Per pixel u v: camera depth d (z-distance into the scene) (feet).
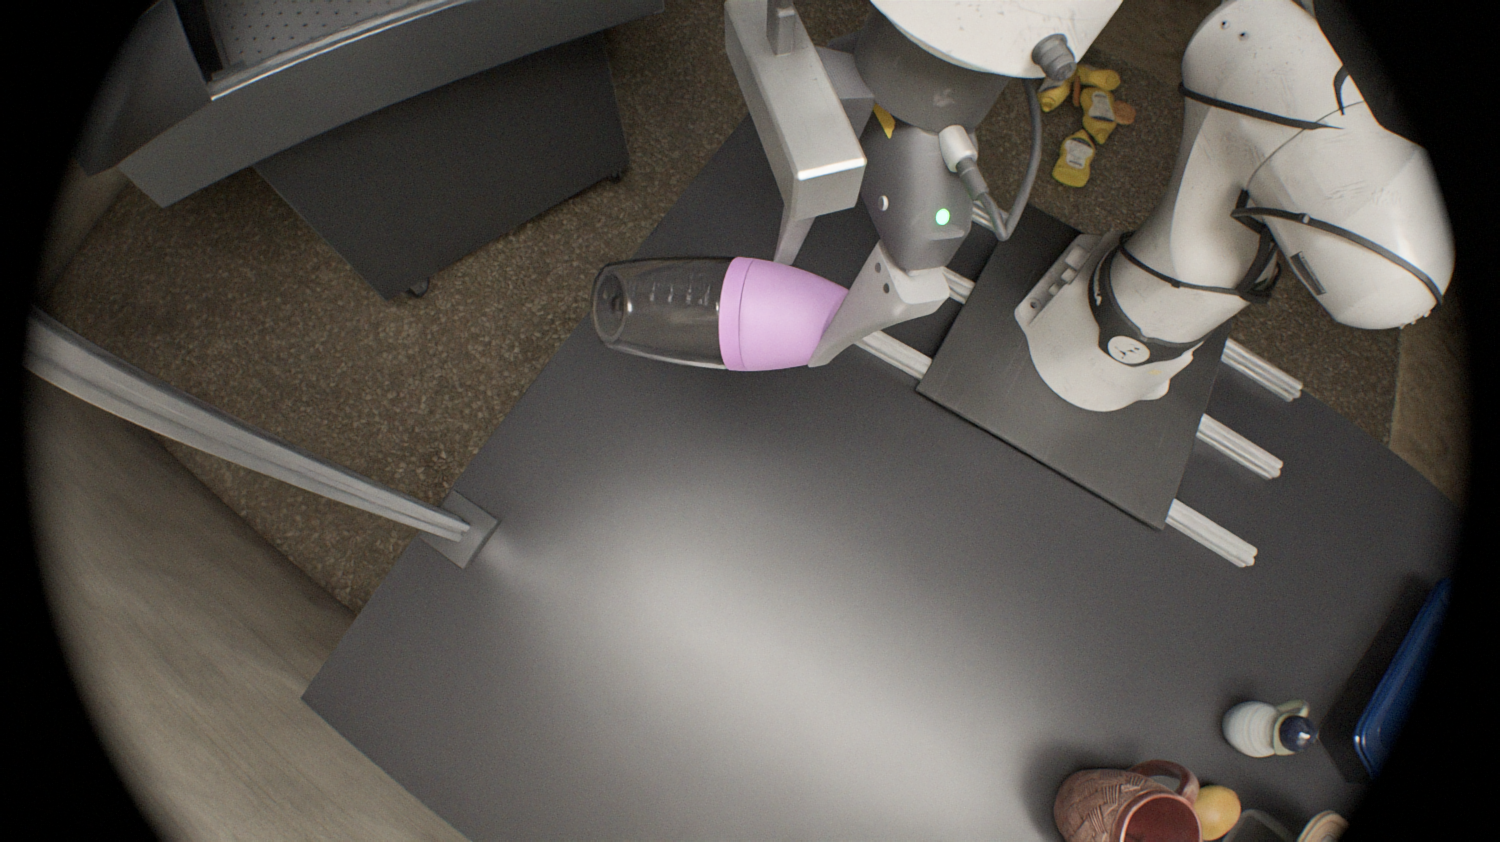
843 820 1.821
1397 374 5.023
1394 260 1.002
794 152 0.664
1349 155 1.045
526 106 4.031
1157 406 2.180
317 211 3.660
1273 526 2.129
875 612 2.023
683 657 1.969
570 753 1.869
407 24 2.602
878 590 2.045
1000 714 1.924
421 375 4.841
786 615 2.015
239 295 5.057
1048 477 2.178
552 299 5.074
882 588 2.048
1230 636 2.002
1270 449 2.225
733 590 2.038
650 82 5.846
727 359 1.249
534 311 5.036
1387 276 1.025
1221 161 1.325
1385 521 2.135
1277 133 1.154
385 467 4.597
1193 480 2.182
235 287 5.083
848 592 2.042
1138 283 1.686
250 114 2.456
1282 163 1.161
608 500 2.126
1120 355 1.881
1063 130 5.770
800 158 0.662
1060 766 1.872
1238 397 2.292
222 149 2.489
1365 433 2.254
